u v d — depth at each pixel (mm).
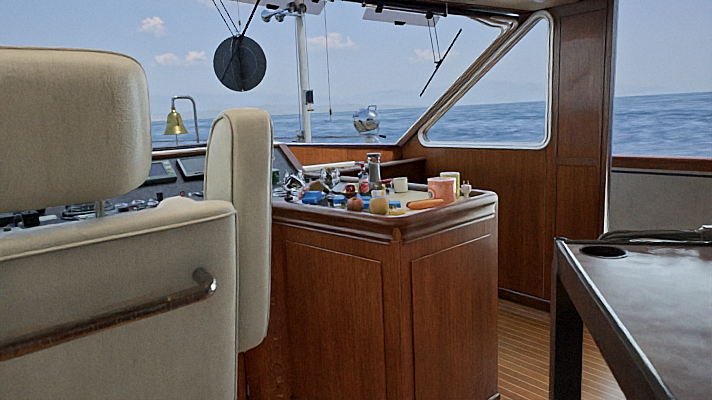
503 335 2768
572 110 2759
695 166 3128
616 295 593
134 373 691
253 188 794
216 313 755
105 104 577
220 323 767
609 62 2574
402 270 1636
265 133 782
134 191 2371
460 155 3385
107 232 610
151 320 684
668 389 394
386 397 1751
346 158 3637
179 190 2486
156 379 718
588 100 2685
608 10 2545
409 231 1630
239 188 781
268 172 807
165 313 695
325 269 1864
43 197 567
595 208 2743
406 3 2608
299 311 2018
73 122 561
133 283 650
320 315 1928
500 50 3031
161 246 660
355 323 1797
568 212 2864
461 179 3408
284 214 1980
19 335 578
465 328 1895
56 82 539
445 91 3315
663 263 697
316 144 3531
